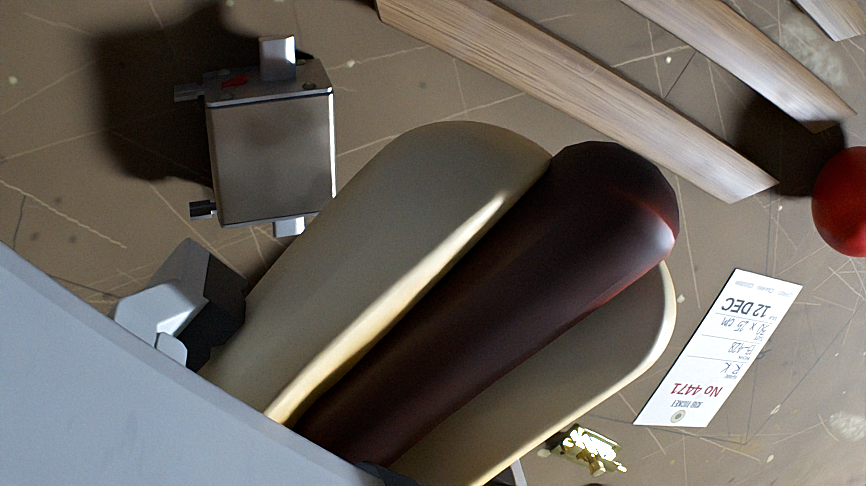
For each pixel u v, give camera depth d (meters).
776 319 0.468
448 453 0.154
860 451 0.646
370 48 0.295
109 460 0.082
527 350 0.133
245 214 0.284
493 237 0.127
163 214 0.307
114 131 0.280
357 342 0.135
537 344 0.132
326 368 0.138
